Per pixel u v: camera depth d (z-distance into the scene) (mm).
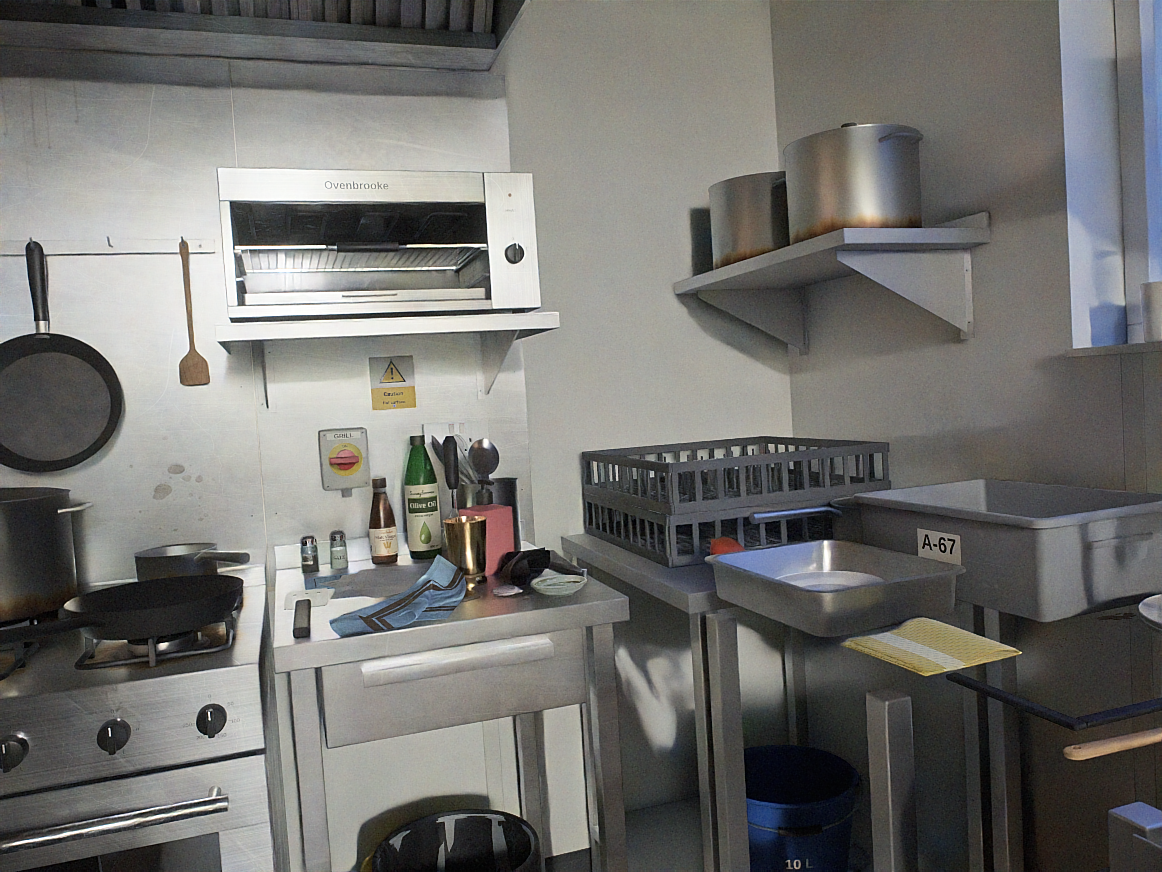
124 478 1858
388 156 2016
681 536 1990
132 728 1259
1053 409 1560
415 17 1924
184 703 1280
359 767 2028
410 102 2029
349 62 1973
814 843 1664
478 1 1907
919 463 1903
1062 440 1546
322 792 1362
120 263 1847
